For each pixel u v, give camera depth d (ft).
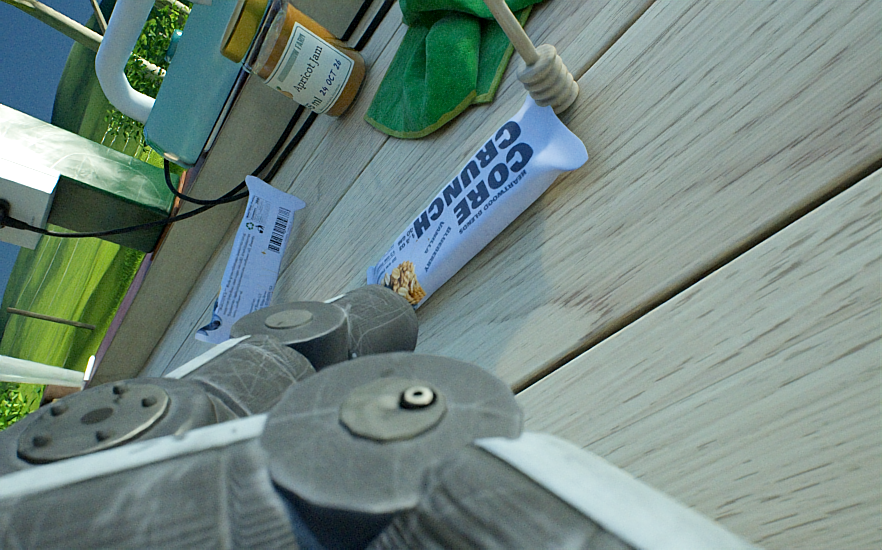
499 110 0.877
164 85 1.891
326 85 1.401
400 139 1.162
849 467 0.371
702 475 0.447
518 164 0.708
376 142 1.270
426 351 0.829
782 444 0.407
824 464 0.382
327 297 1.214
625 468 0.504
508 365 0.673
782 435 0.409
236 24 1.246
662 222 0.556
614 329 0.579
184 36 1.799
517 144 0.723
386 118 1.239
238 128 2.000
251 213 1.424
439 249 0.799
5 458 0.183
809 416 0.399
